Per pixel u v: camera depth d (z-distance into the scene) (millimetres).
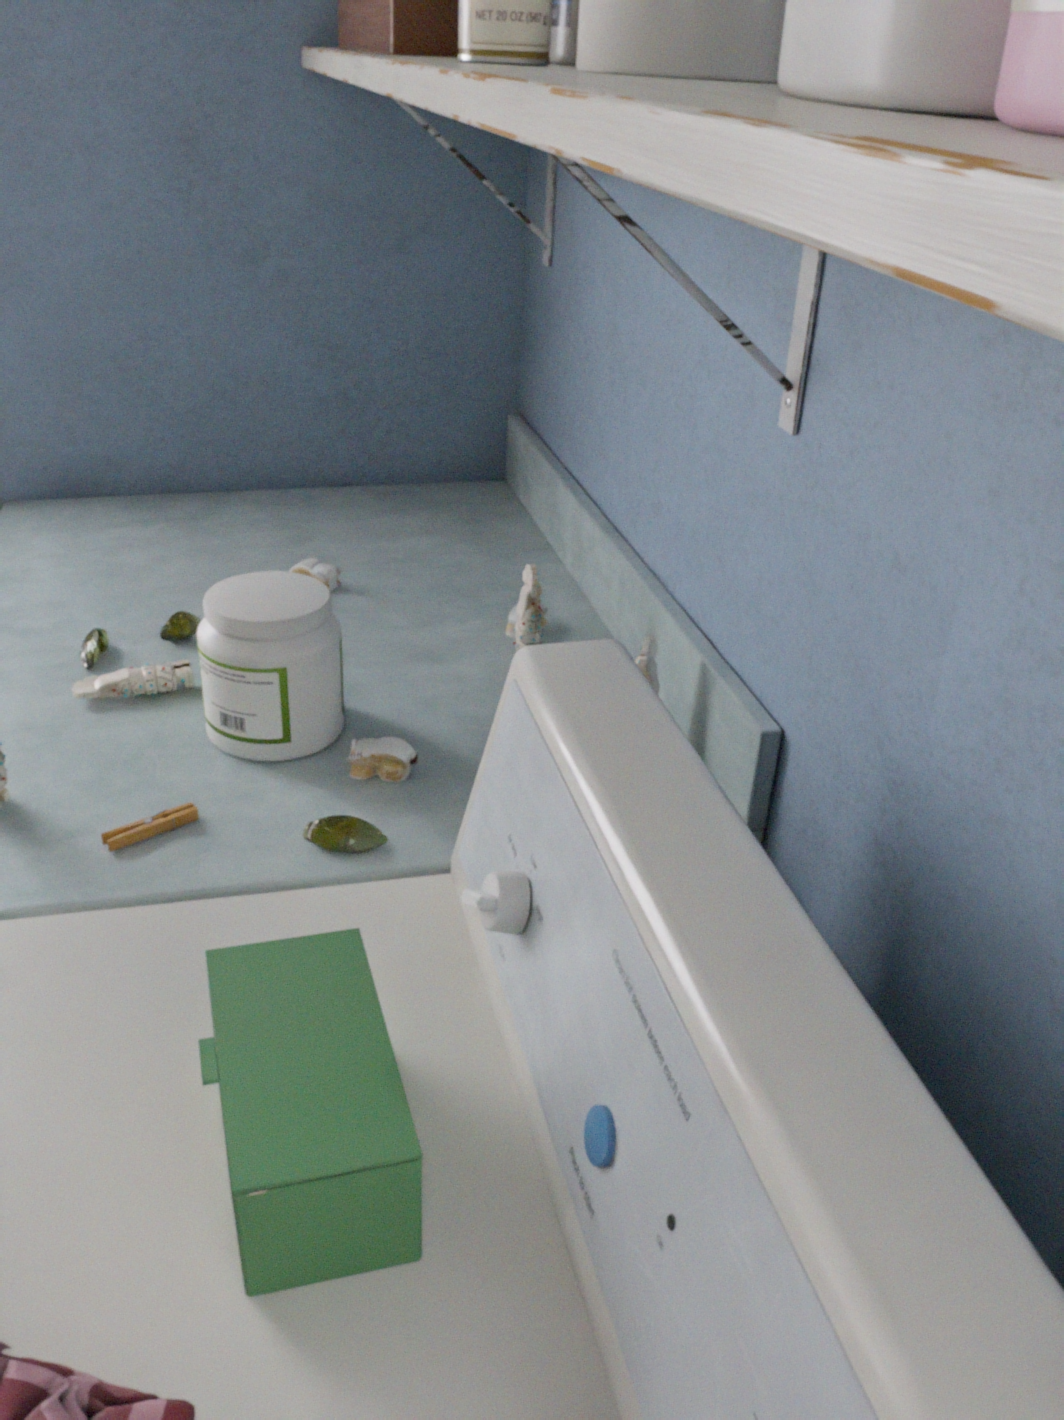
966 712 660
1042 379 573
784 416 835
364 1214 550
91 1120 644
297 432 1552
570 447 1378
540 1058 639
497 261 1504
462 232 1477
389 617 1235
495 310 1534
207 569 1323
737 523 941
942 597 674
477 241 1486
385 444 1587
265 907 808
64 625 1187
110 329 1436
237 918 797
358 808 933
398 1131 553
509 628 1203
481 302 1525
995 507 619
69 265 1390
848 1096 451
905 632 715
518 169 1455
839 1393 373
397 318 1510
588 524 1267
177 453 1528
